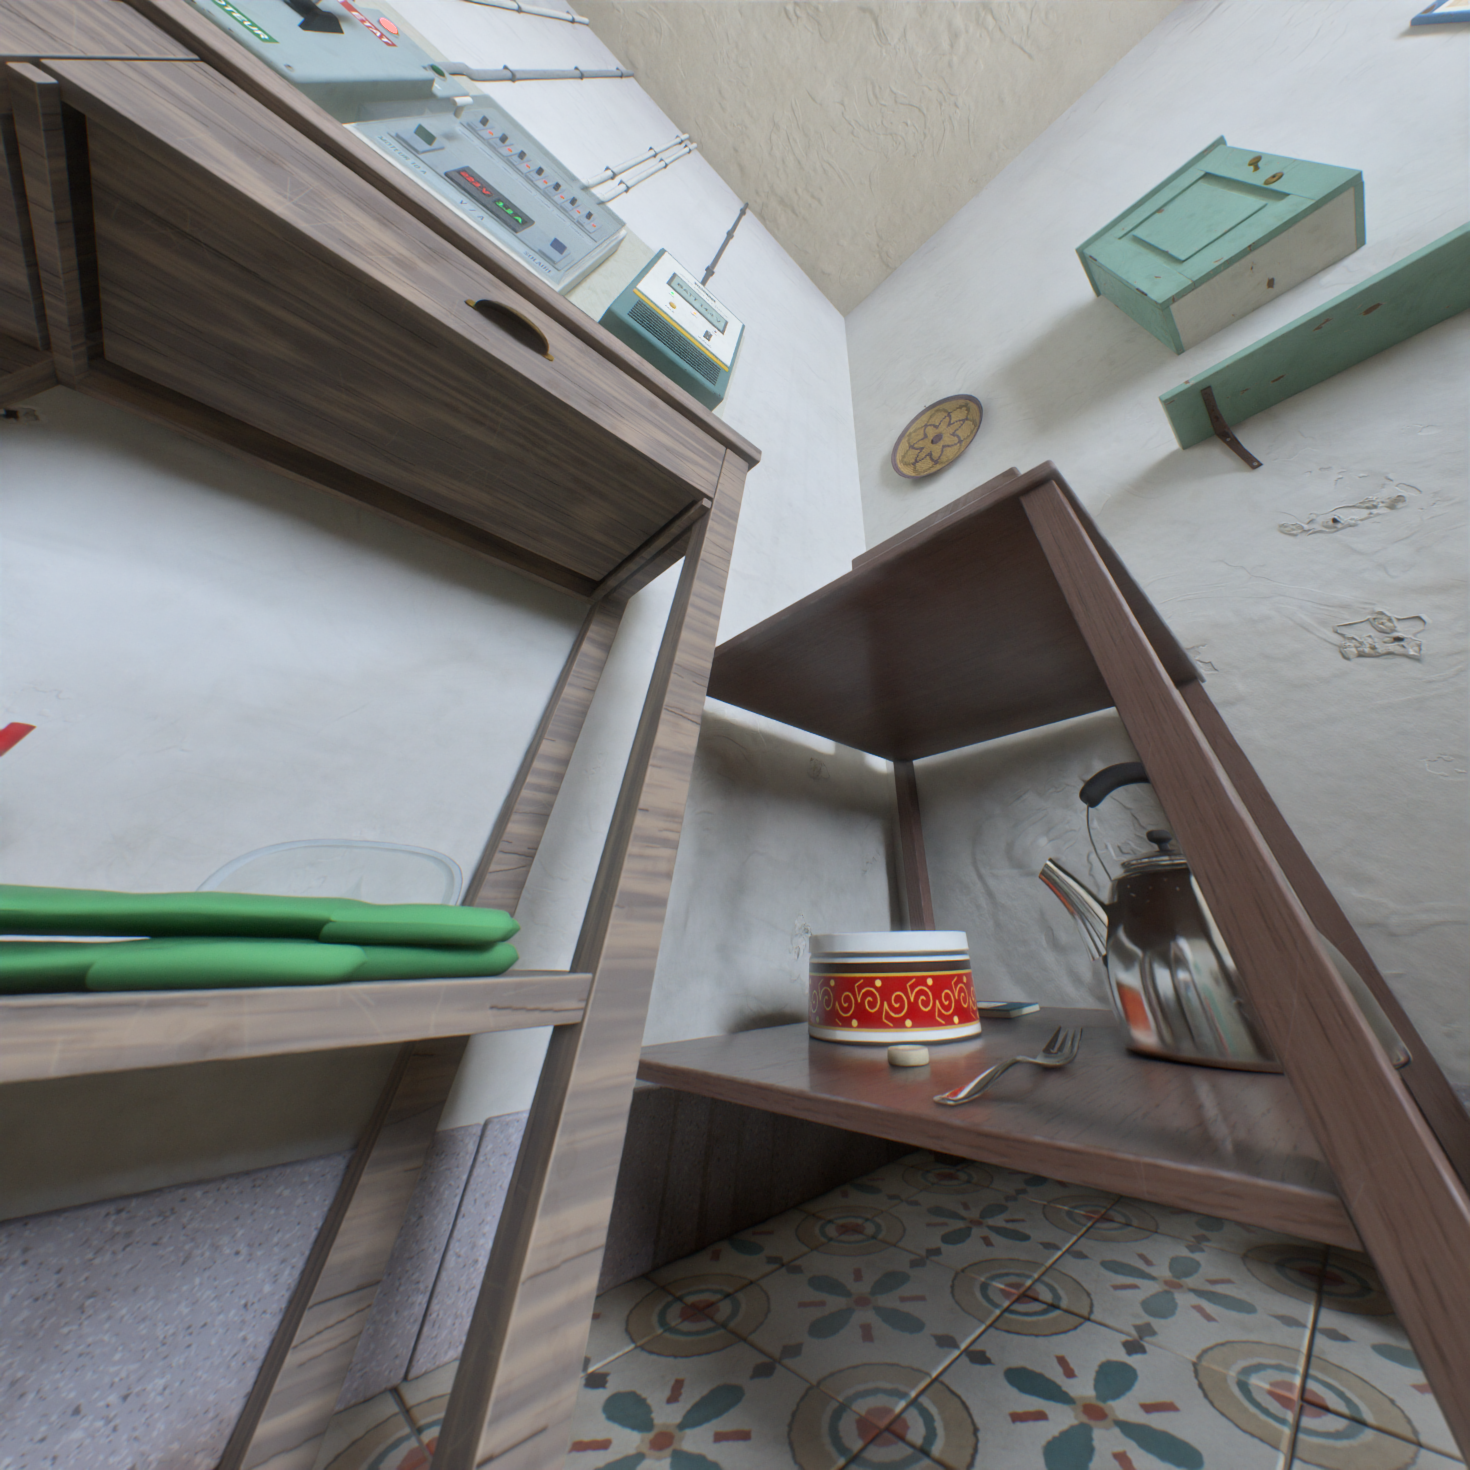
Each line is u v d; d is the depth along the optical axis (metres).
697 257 1.725
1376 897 0.542
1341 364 0.840
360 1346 0.321
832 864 0.834
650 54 2.146
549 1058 0.255
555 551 0.635
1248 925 0.205
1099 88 2.180
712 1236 0.477
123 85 0.304
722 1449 0.279
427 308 0.391
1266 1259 0.434
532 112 1.341
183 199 0.336
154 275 0.372
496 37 1.399
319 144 0.390
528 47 1.528
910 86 2.241
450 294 0.415
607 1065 0.248
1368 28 1.233
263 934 0.221
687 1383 0.323
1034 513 0.402
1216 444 0.942
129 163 0.320
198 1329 0.288
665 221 1.667
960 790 0.938
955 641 0.625
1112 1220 0.502
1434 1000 0.486
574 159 1.391
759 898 0.702
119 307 0.390
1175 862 0.426
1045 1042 0.425
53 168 0.307
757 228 2.543
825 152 2.421
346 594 0.518
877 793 1.018
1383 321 0.782
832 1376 0.325
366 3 1.005
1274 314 1.000
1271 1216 0.169
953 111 2.310
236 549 0.472
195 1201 0.305
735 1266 0.441
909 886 0.859
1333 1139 0.167
